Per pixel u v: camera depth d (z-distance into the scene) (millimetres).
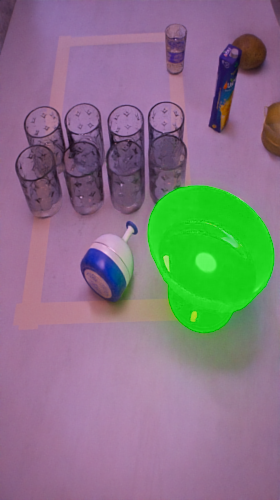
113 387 688
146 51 1128
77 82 1075
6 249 830
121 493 611
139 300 763
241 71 1073
